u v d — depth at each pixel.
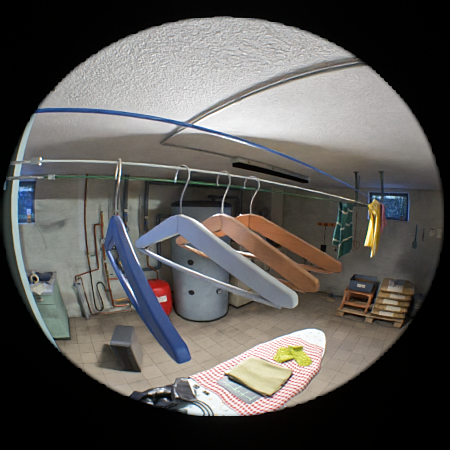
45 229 1.707
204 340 1.965
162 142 1.102
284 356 0.762
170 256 2.932
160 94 0.561
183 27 0.226
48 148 0.868
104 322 1.991
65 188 1.875
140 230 2.612
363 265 2.706
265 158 1.556
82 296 2.015
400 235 2.187
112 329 1.878
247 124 0.872
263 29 0.231
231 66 0.409
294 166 1.779
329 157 1.312
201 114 0.765
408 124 0.465
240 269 0.236
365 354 1.215
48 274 1.543
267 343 0.918
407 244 2.068
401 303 1.525
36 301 1.118
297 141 1.059
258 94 0.574
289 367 0.673
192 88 0.539
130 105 0.612
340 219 1.396
